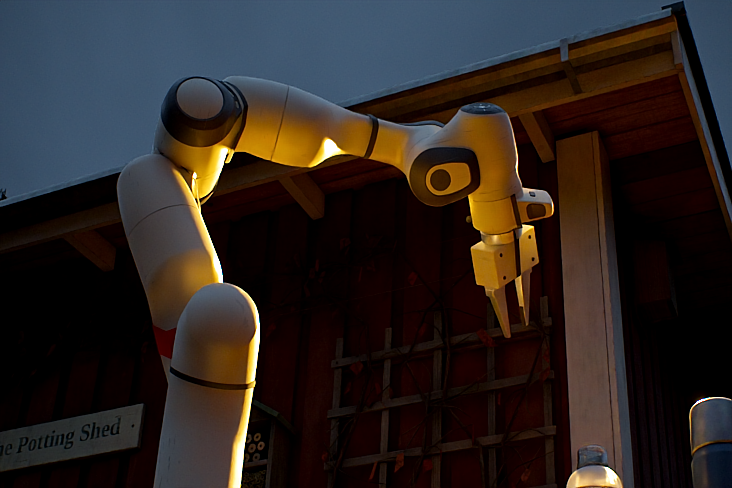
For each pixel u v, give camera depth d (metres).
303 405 3.612
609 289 3.296
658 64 3.204
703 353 4.983
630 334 3.637
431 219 3.734
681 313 4.679
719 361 5.050
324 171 3.875
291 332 3.753
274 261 3.967
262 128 1.706
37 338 4.288
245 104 1.683
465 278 3.561
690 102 3.296
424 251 3.682
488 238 1.815
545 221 3.560
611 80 3.249
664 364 4.180
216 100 1.613
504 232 1.805
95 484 3.795
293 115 1.710
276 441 3.461
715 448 1.520
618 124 3.626
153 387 3.894
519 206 1.785
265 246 3.994
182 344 1.436
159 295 1.542
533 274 3.460
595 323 3.261
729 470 1.499
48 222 4.016
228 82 1.697
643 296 3.726
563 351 3.287
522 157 3.699
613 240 3.500
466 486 3.209
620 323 3.359
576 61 3.314
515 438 3.174
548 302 3.412
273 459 3.423
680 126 3.626
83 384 4.047
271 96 1.712
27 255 4.376
